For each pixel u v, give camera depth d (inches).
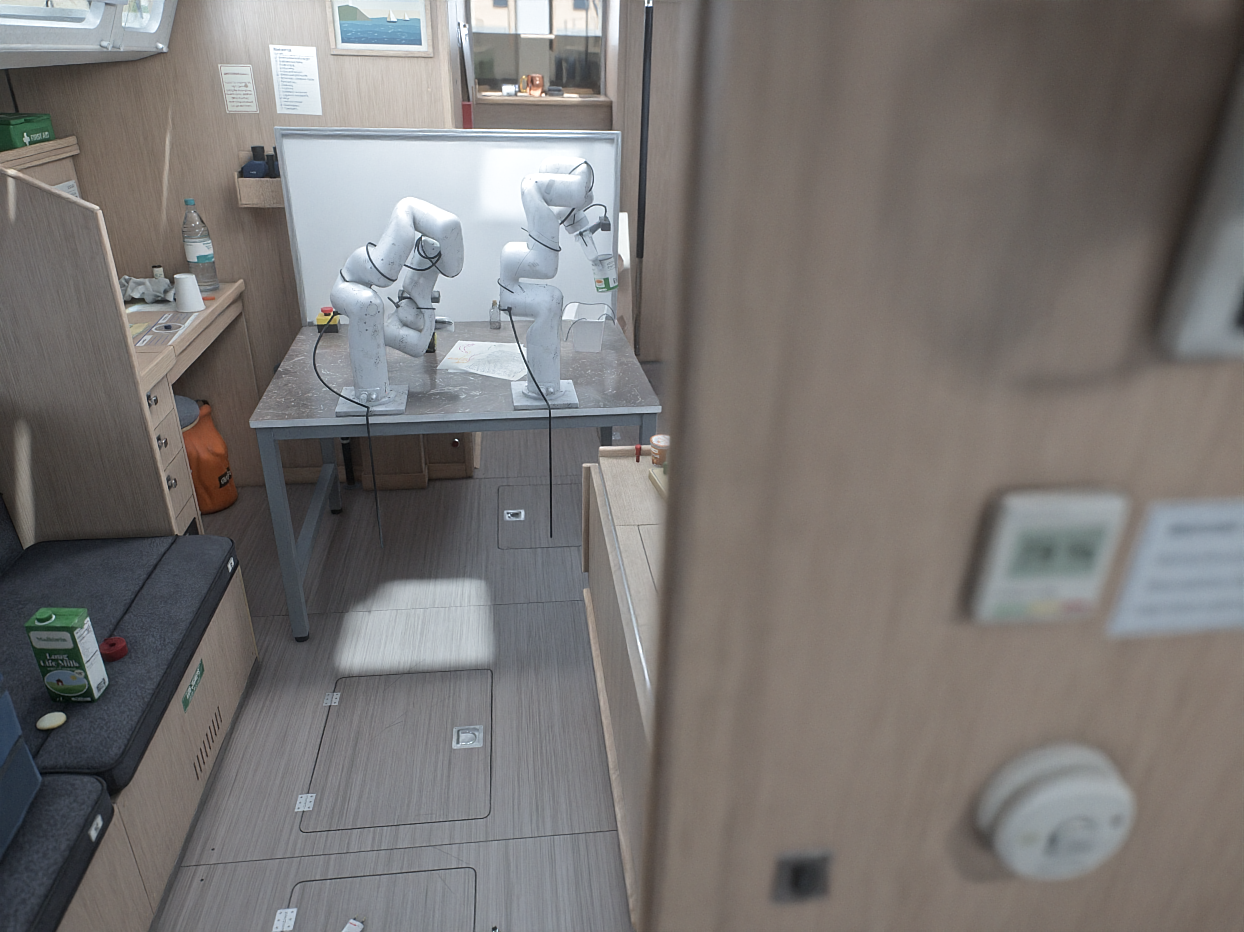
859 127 15.06
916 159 15.43
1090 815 22.28
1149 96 15.44
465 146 112.09
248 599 110.59
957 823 23.91
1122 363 17.88
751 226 15.06
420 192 113.77
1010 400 17.95
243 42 110.74
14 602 78.88
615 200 117.50
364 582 114.72
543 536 126.54
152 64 110.59
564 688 97.09
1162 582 20.76
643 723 54.24
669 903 23.08
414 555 120.99
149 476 88.16
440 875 75.07
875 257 16.17
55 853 55.87
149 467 87.72
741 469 17.26
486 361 107.48
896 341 17.01
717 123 14.28
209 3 108.36
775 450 17.79
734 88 14.00
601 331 110.49
